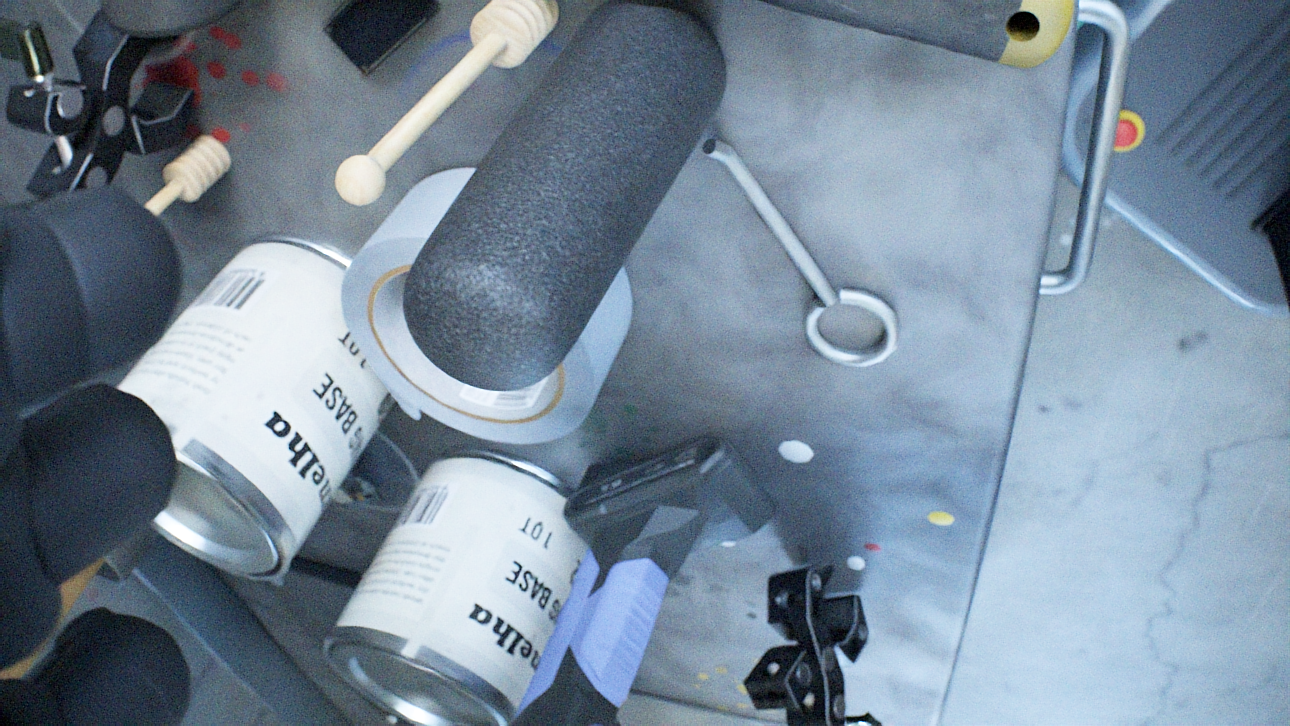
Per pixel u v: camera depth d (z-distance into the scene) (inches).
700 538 16.44
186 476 13.89
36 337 2.14
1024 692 84.72
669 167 9.39
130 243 2.43
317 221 15.72
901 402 14.15
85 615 3.34
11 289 2.07
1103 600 70.55
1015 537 68.57
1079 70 33.06
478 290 7.27
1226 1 28.67
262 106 14.17
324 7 12.38
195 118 14.88
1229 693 74.32
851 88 10.74
